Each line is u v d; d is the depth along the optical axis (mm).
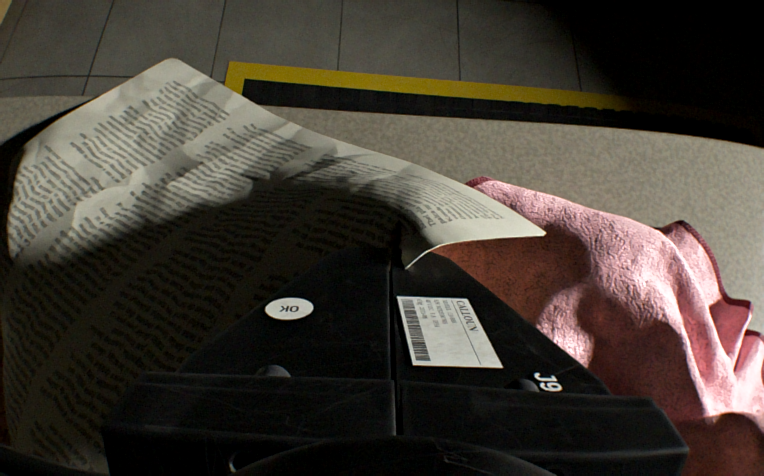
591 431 63
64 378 156
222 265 166
